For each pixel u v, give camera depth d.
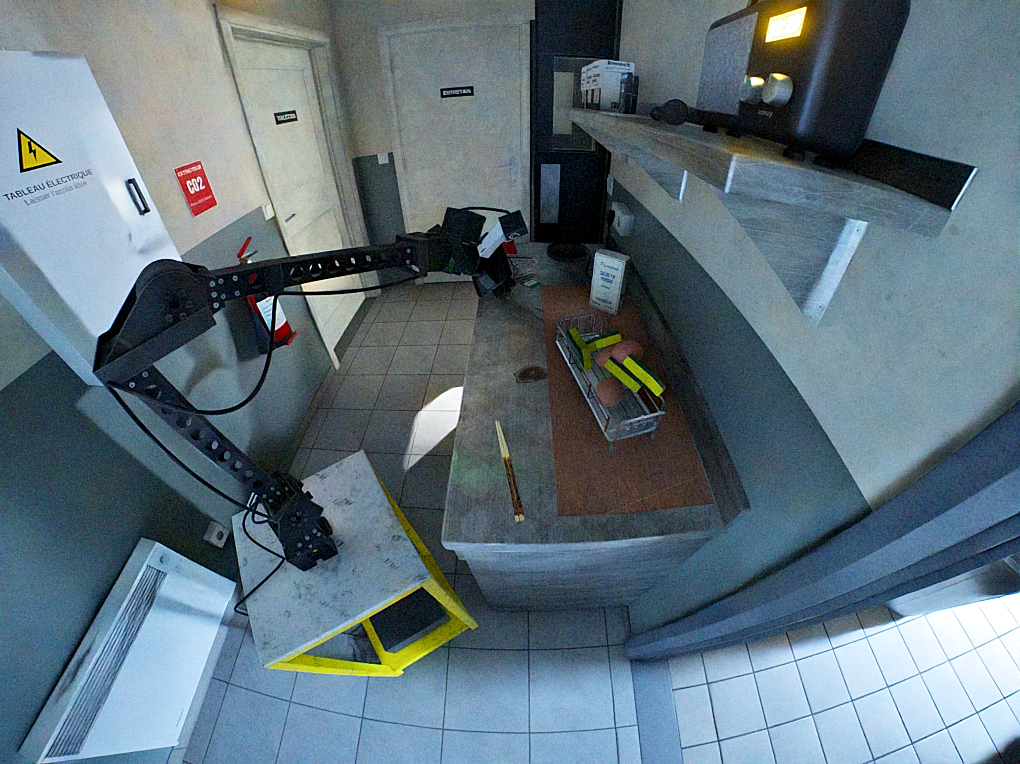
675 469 0.663
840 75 0.170
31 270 0.426
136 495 0.755
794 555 0.386
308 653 1.001
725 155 0.194
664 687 0.935
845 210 0.198
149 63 0.654
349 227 2.482
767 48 0.215
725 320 0.617
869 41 0.149
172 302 0.256
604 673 0.996
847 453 0.319
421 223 2.698
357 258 0.447
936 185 0.189
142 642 0.606
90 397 0.635
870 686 0.783
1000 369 0.156
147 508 0.788
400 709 0.893
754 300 0.518
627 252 1.249
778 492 0.444
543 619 1.162
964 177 0.165
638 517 0.595
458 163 2.371
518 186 2.504
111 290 0.625
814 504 0.365
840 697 0.785
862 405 0.301
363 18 1.606
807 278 0.344
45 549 0.472
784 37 0.190
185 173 0.898
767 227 0.307
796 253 0.323
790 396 0.433
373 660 1.016
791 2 0.172
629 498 0.622
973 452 0.167
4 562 0.384
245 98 1.091
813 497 0.368
